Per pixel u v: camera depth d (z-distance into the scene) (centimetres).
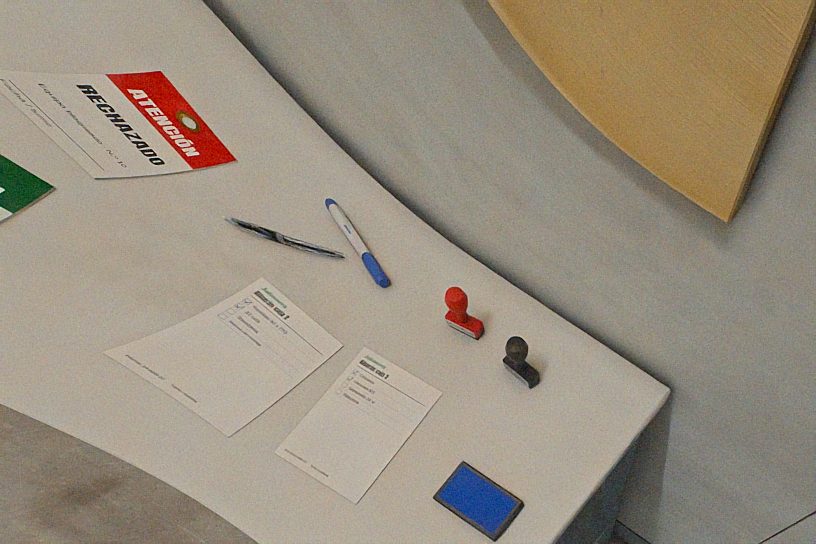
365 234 73.7
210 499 63.4
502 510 62.1
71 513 160.8
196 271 70.9
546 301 72.1
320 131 76.5
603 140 45.9
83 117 73.8
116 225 71.5
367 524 62.8
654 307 58.1
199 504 162.0
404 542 62.3
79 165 72.7
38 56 74.8
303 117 76.7
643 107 40.0
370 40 60.0
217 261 71.5
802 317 46.3
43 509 161.0
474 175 60.8
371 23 58.6
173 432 65.5
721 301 50.8
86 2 76.6
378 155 72.7
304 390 67.4
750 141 36.8
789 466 67.4
